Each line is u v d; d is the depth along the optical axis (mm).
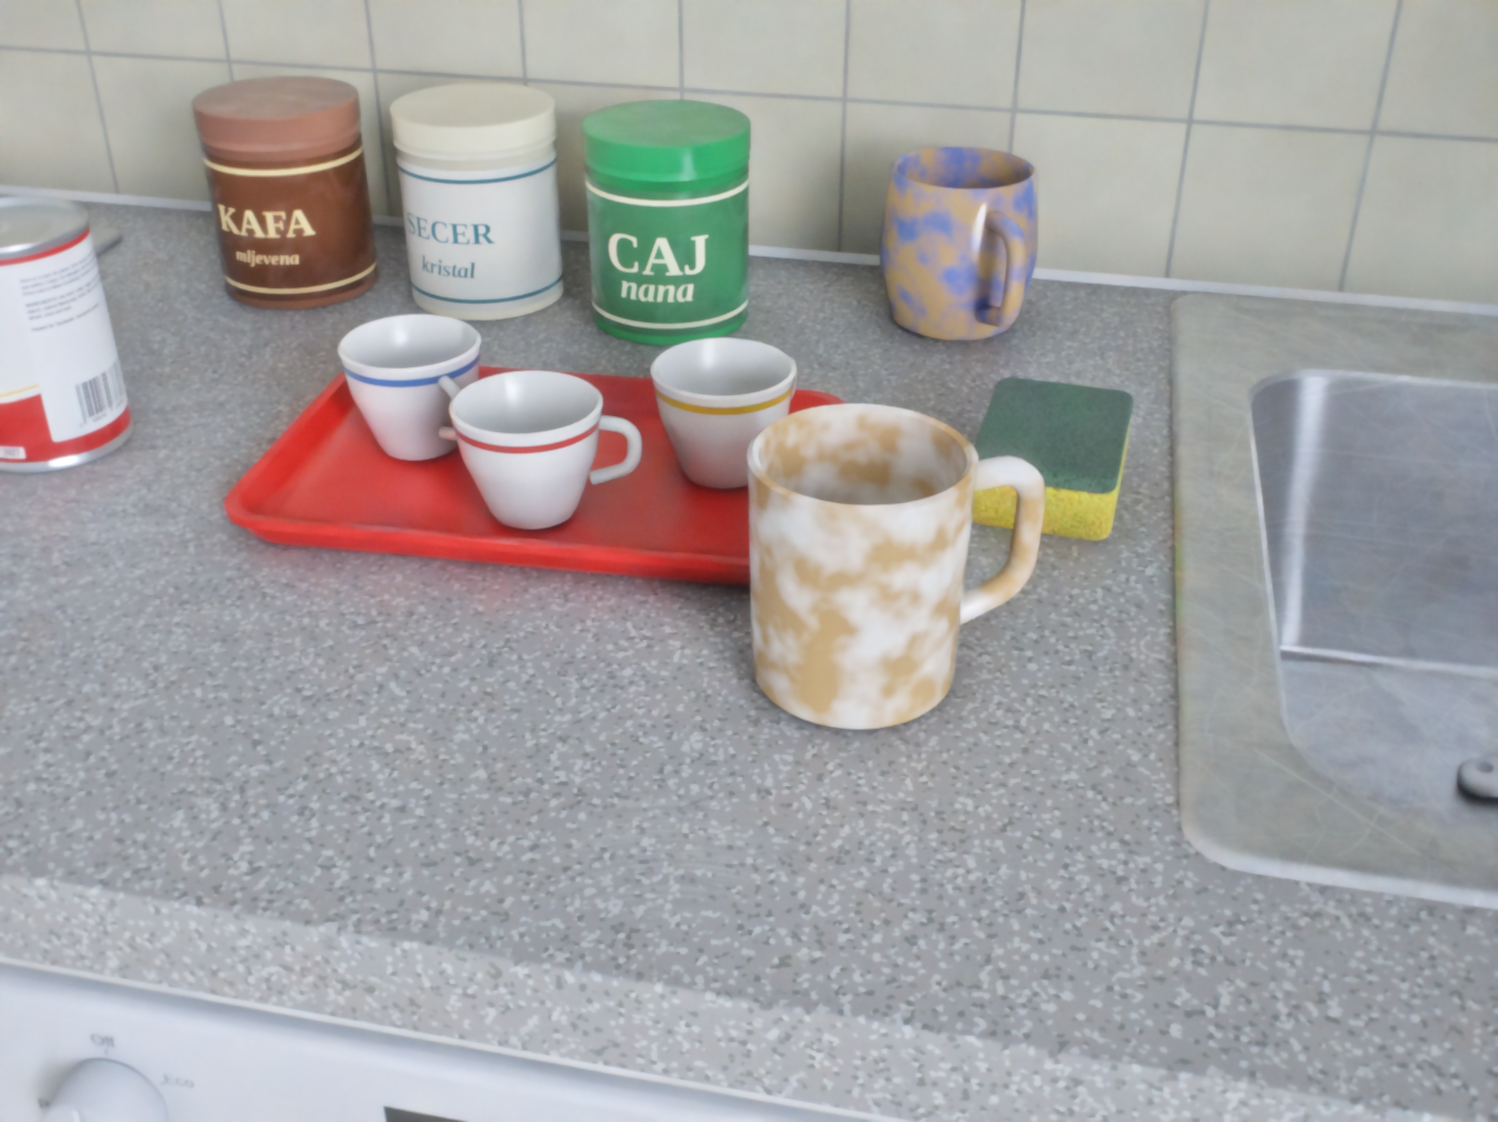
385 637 633
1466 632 897
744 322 906
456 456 763
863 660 562
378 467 753
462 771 561
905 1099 476
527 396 719
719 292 875
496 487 681
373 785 555
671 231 846
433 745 574
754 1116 538
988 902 506
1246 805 543
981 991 473
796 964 483
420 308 926
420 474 747
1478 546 874
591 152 845
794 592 556
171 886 511
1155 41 890
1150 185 931
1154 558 687
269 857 523
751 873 517
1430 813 802
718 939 491
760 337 891
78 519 714
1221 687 601
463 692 602
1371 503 876
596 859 522
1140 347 881
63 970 583
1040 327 905
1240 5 871
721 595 661
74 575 673
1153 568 680
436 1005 501
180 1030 576
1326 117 891
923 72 926
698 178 835
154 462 761
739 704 596
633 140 831
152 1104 592
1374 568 892
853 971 480
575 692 602
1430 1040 458
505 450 665
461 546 666
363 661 619
